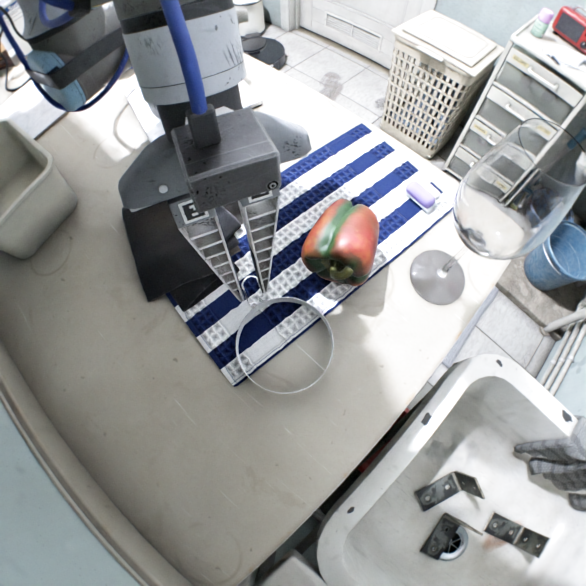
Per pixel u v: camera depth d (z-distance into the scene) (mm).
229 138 149
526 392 425
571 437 395
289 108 486
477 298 387
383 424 343
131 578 247
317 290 388
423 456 553
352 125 474
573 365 1006
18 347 368
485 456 548
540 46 823
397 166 446
